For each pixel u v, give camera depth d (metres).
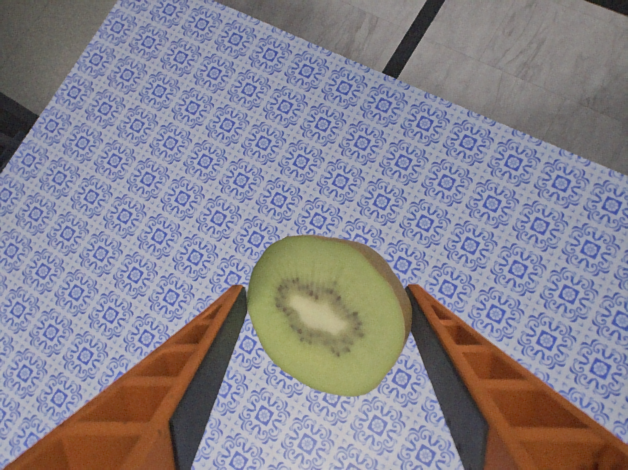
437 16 1.522
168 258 0.506
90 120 0.558
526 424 0.085
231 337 0.123
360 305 0.123
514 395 0.083
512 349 0.438
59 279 0.519
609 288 0.438
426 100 0.504
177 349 0.101
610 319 0.432
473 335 0.105
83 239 0.525
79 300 0.510
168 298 0.496
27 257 0.530
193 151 0.530
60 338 0.503
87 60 0.578
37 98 1.673
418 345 0.123
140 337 0.491
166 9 0.578
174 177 0.526
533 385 0.084
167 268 0.504
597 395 0.420
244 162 0.518
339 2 1.585
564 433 0.070
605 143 1.358
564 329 0.435
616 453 0.066
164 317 0.492
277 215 0.499
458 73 1.469
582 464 0.069
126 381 0.088
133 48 0.572
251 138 0.523
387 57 1.516
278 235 0.494
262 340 0.144
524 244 0.457
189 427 0.085
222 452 0.454
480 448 0.075
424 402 0.438
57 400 0.489
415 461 0.429
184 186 0.522
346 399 0.449
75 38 1.707
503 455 0.068
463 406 0.084
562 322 0.437
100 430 0.073
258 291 0.143
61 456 0.072
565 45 1.440
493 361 0.096
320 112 0.518
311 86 0.527
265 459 0.447
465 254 0.463
